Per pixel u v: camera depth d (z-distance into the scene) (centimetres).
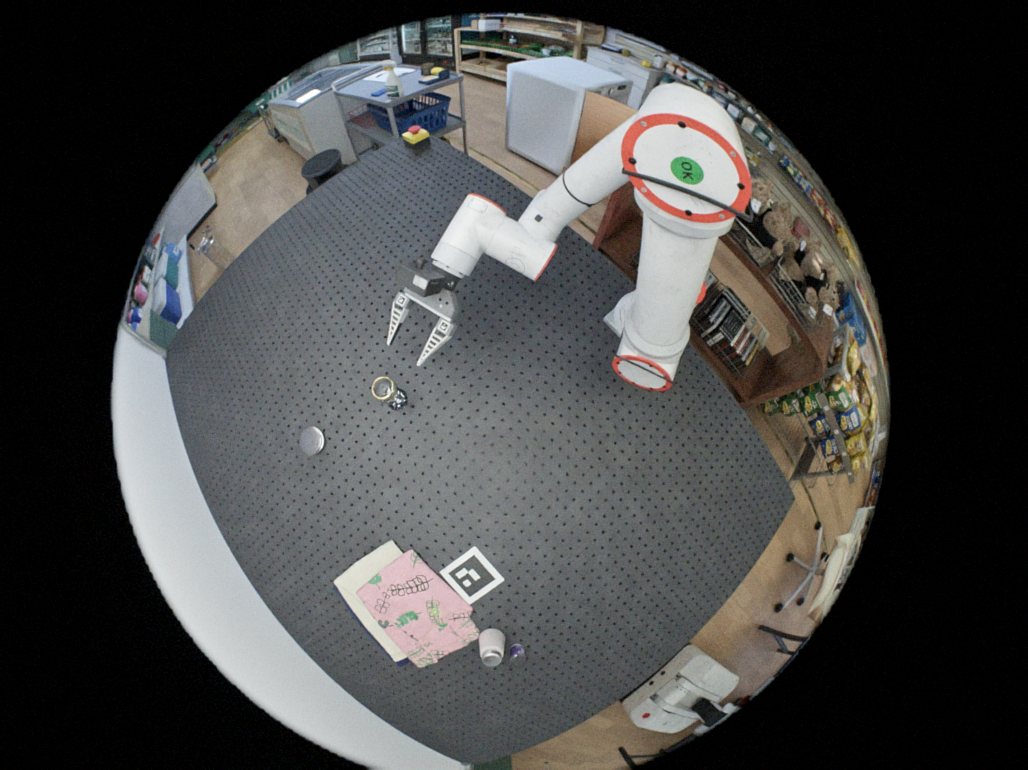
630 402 75.2
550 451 72.7
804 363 106.2
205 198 174.4
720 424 74.3
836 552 98.1
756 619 134.7
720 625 136.3
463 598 65.7
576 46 145.7
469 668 61.7
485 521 69.5
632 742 113.6
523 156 196.0
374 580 63.0
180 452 66.8
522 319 78.9
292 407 73.8
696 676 100.0
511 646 62.5
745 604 138.3
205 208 185.9
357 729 43.9
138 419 47.7
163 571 29.5
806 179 108.0
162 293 128.3
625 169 23.4
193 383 74.7
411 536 68.5
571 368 76.6
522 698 60.0
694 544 68.2
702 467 72.1
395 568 63.9
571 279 81.4
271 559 65.6
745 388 144.7
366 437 72.7
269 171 205.7
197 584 41.8
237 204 197.8
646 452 72.8
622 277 82.0
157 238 118.8
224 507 67.6
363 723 48.5
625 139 20.3
